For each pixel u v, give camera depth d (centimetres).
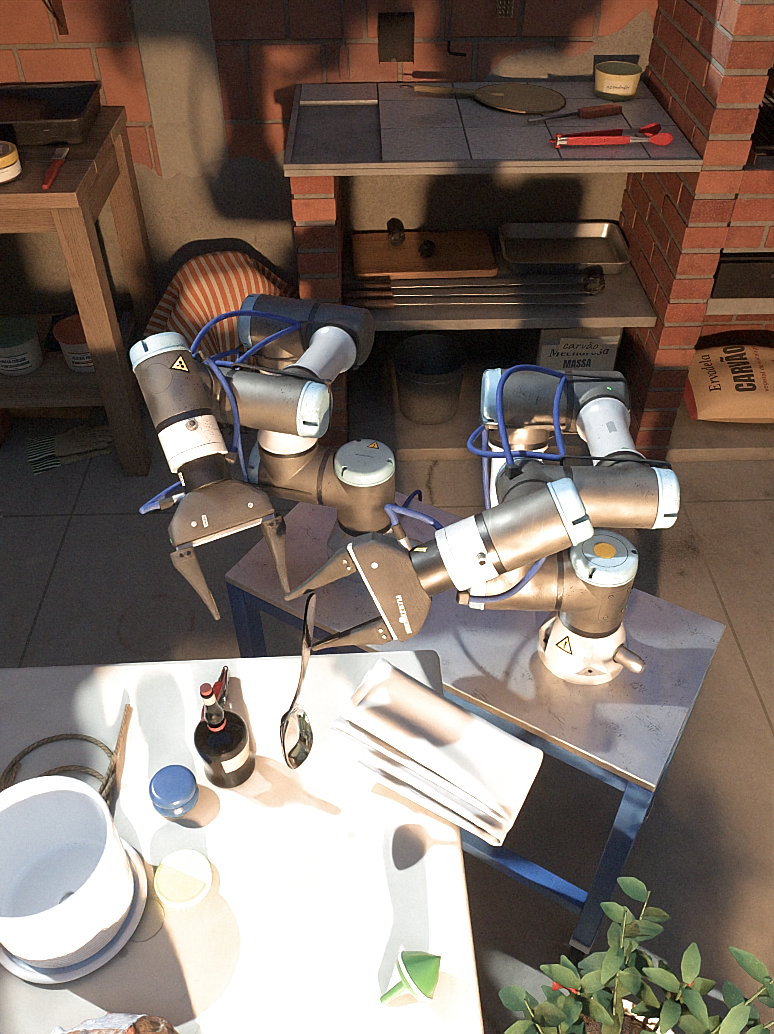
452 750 101.8
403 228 259.9
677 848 170.5
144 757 106.4
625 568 111.1
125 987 87.2
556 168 192.8
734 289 215.2
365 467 125.7
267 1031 84.3
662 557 228.4
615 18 223.0
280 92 233.0
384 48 221.4
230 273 239.4
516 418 105.3
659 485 87.3
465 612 132.7
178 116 236.1
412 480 251.1
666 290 219.0
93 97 219.5
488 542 80.6
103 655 205.5
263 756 106.5
